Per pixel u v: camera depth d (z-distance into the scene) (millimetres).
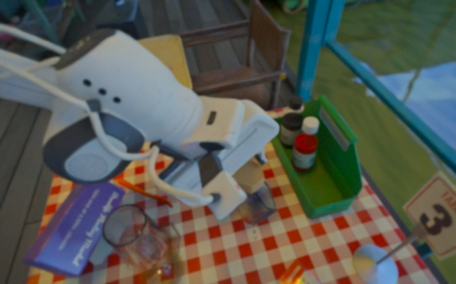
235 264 464
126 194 578
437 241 297
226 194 258
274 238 490
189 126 307
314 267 452
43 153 270
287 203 536
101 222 450
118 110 265
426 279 428
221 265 465
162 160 636
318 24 1275
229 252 479
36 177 1548
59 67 240
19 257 1234
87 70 235
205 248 487
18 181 1537
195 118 311
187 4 3169
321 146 574
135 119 276
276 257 467
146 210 549
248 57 1135
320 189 547
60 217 417
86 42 245
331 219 507
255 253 475
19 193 1479
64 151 259
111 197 476
